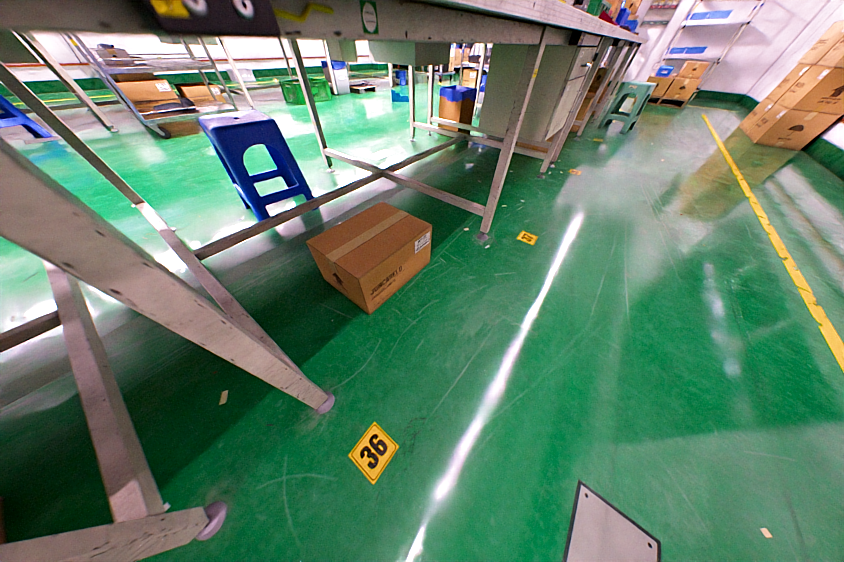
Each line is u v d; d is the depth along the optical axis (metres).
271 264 1.018
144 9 0.132
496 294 0.938
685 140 2.596
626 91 2.544
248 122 0.964
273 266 1.010
